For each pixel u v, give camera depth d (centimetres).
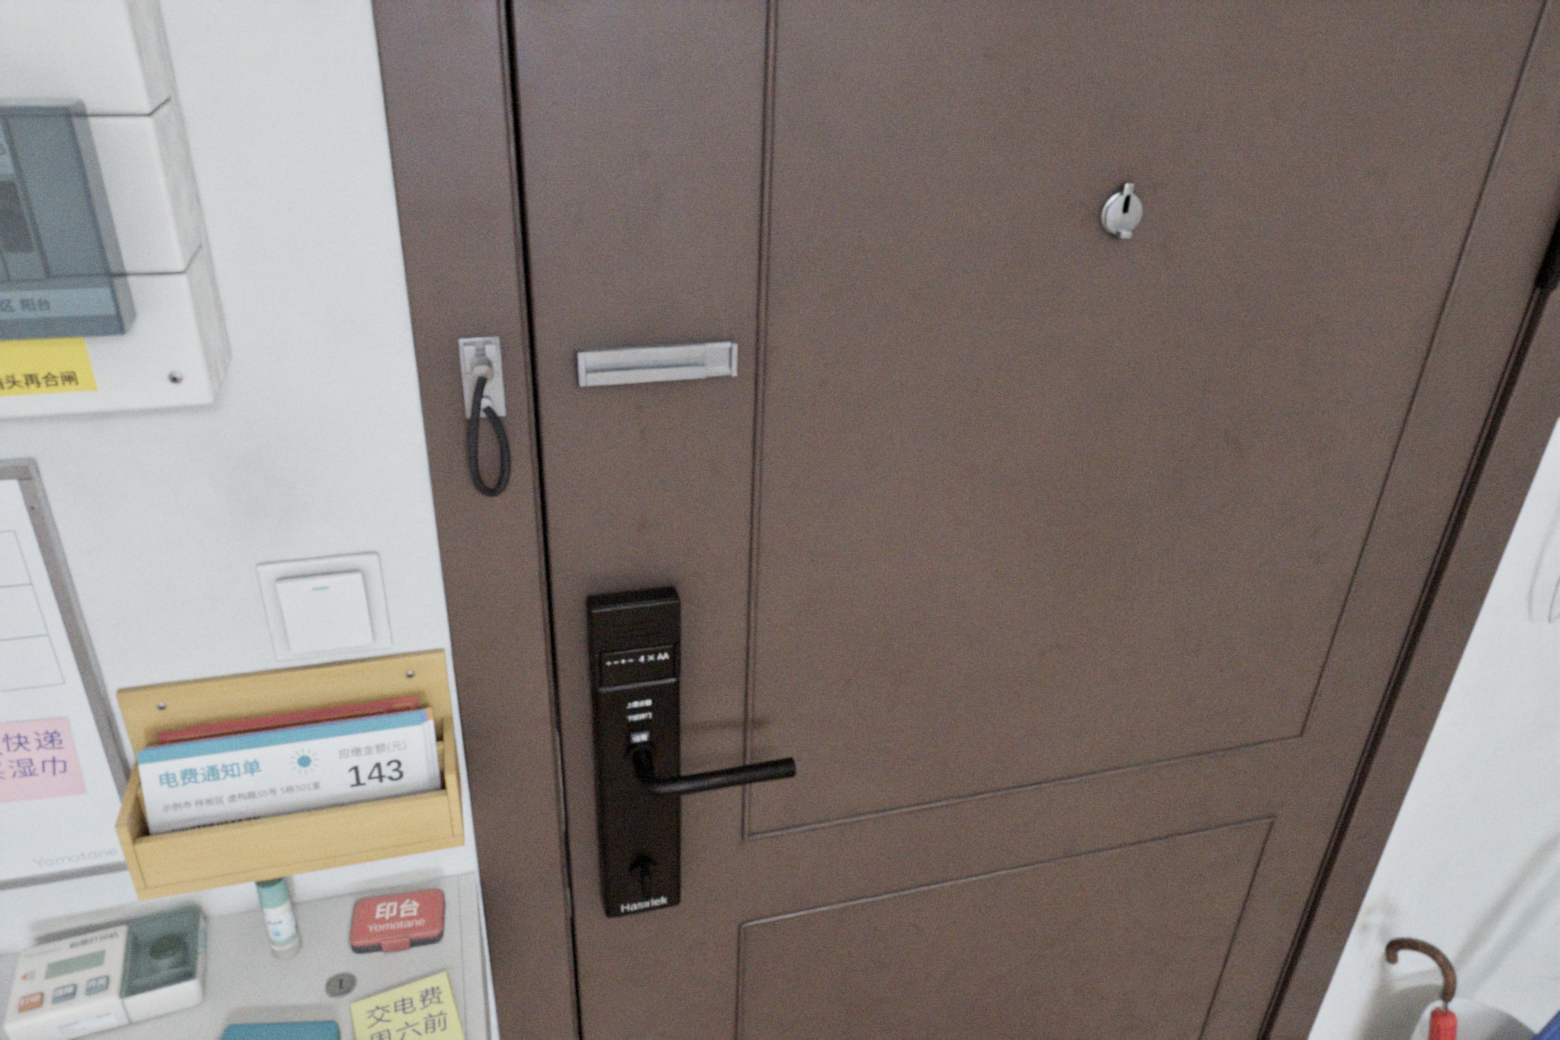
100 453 75.6
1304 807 133.6
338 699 88.7
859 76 78.0
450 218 73.7
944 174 83.2
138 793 83.2
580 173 75.8
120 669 83.3
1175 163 88.2
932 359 90.3
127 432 75.5
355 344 77.0
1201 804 127.7
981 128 82.3
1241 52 85.3
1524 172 98.3
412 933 93.6
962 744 112.2
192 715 85.7
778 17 74.7
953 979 130.1
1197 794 126.7
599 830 102.6
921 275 86.6
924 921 123.6
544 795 98.7
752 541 93.4
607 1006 115.6
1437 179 96.0
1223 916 139.7
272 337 75.2
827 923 119.2
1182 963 142.1
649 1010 117.8
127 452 76.1
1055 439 97.6
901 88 79.3
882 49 77.6
